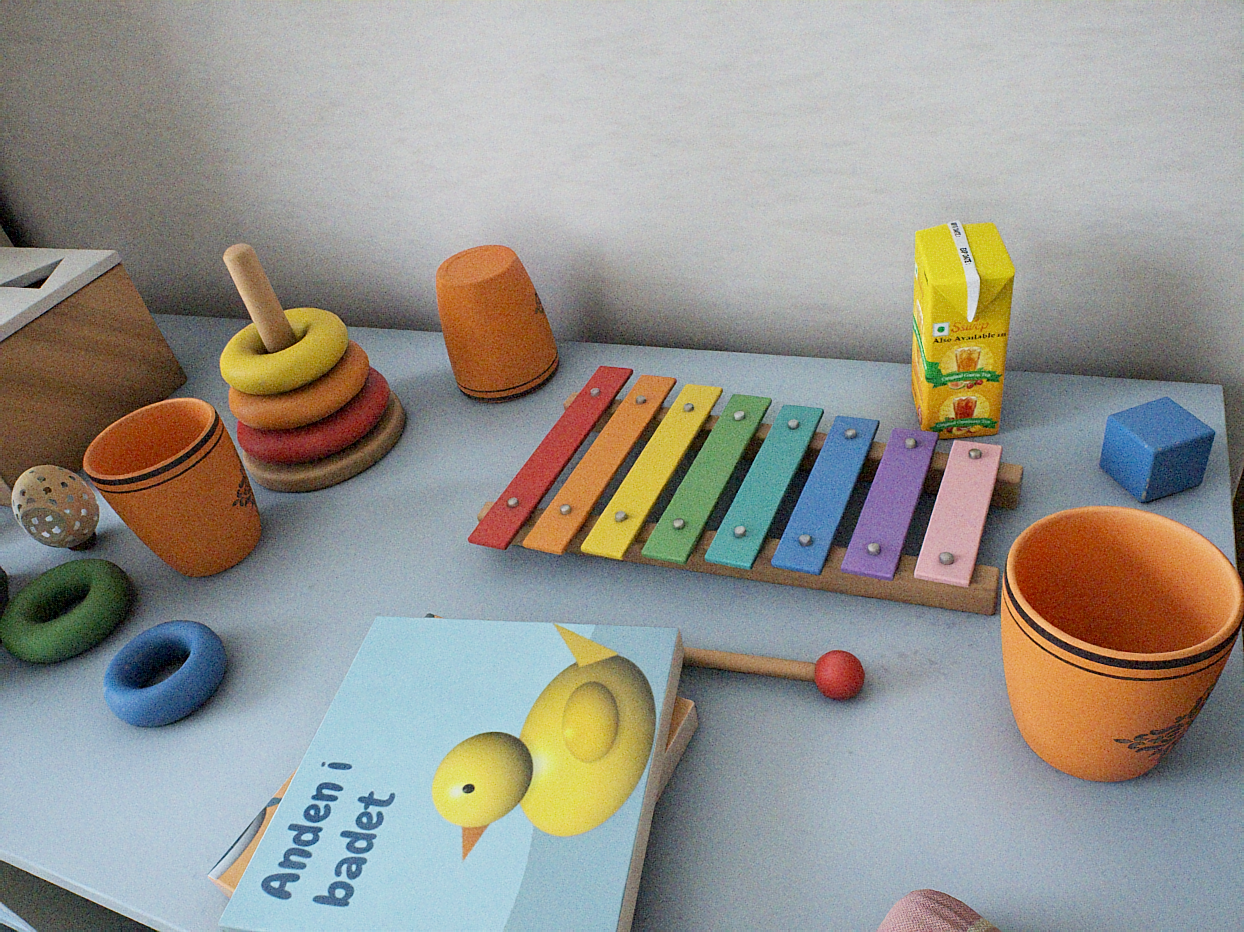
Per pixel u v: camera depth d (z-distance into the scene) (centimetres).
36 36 72.5
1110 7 44.3
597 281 66.6
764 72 52.6
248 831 39.3
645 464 51.7
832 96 52.0
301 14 61.9
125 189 80.0
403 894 33.9
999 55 47.4
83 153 79.1
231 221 77.4
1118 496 46.9
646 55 54.6
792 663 41.2
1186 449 44.5
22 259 70.0
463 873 34.1
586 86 57.3
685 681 43.1
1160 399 46.7
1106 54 45.6
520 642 42.2
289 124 68.3
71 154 79.7
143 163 77.0
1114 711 31.6
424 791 37.1
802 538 44.6
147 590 55.5
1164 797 34.9
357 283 76.3
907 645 42.3
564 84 57.8
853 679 39.6
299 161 70.3
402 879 34.4
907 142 52.0
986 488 45.3
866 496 50.2
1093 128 47.9
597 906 32.3
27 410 63.4
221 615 52.6
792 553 44.4
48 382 64.4
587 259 65.7
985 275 45.6
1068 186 50.2
